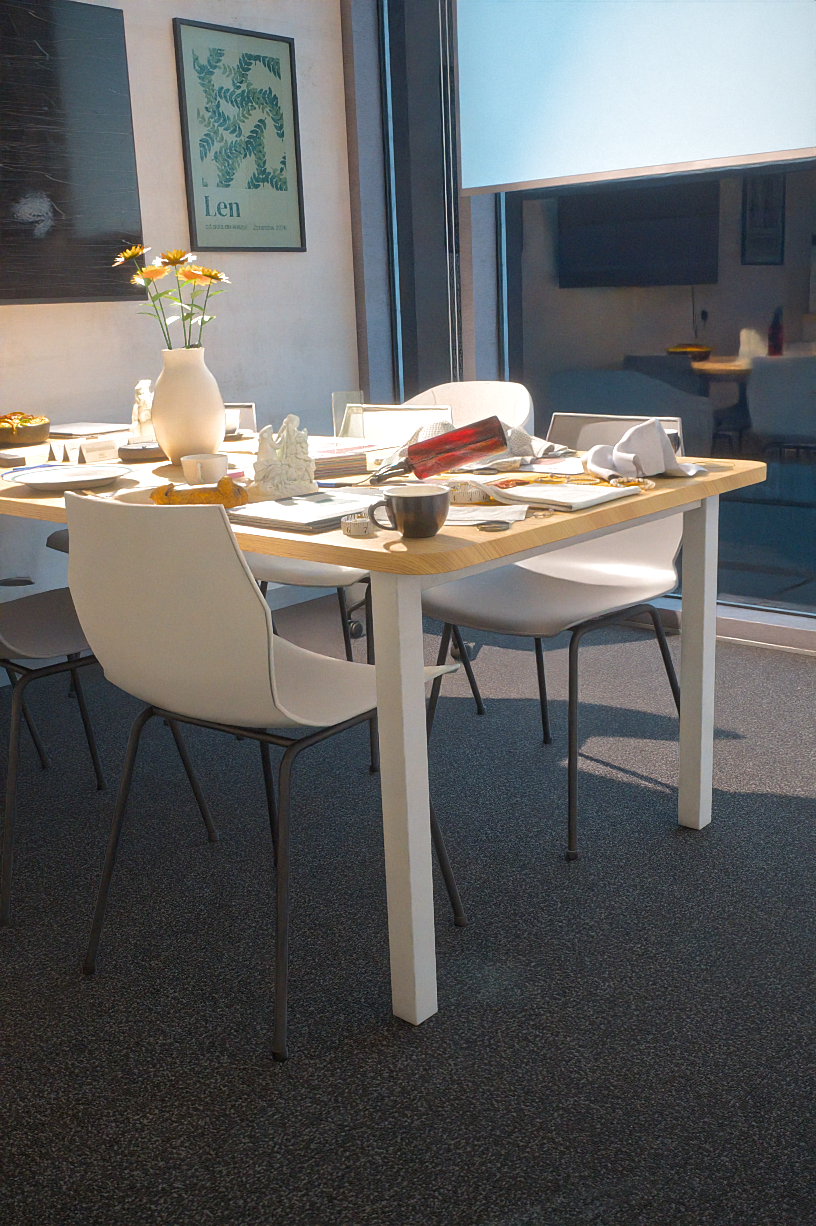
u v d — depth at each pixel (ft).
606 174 11.899
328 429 14.629
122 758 9.704
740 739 9.549
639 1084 5.406
